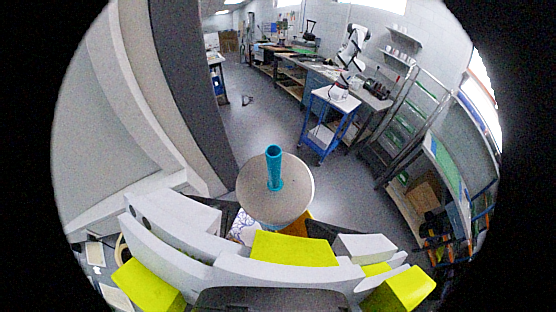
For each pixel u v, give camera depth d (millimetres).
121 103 73
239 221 352
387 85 1228
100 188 109
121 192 151
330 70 1580
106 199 126
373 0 598
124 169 144
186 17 68
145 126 114
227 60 4632
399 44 747
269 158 71
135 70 76
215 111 188
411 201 1012
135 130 107
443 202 706
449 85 394
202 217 52
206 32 4595
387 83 1214
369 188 1367
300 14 1744
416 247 768
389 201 1241
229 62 4362
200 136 206
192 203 59
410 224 860
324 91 1071
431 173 864
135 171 166
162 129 152
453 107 441
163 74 106
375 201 1258
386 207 1197
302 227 949
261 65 3394
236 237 322
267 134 1833
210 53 2043
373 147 1631
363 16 888
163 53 85
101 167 99
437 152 594
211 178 317
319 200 1288
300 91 2350
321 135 1419
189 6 58
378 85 1126
